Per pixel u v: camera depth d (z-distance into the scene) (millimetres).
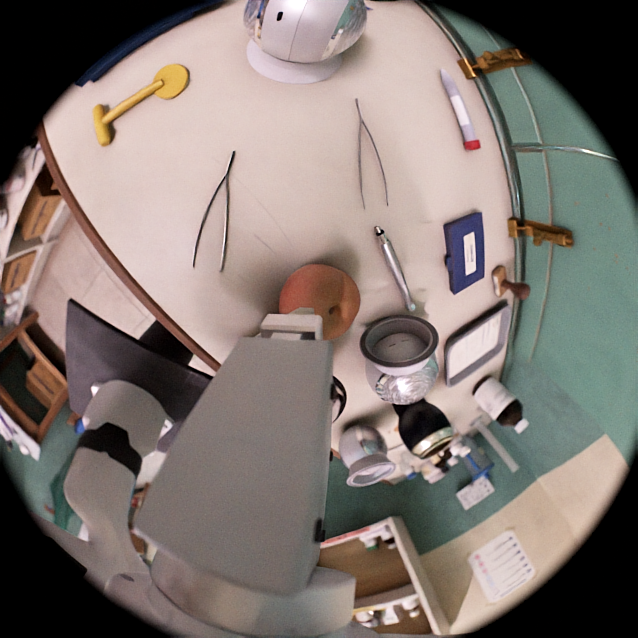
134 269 171
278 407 51
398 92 134
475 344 353
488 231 242
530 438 465
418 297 271
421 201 204
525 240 237
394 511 688
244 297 218
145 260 170
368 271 235
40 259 555
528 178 166
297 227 194
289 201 180
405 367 195
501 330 355
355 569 537
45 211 390
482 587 234
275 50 72
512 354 432
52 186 336
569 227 147
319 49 71
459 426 595
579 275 163
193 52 72
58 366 944
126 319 985
